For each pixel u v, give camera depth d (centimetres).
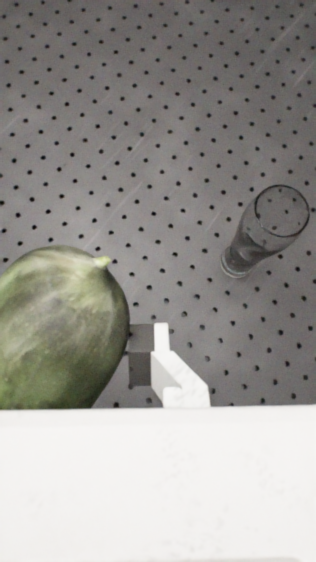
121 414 11.0
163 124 51.5
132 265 47.5
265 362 45.9
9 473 9.6
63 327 12.3
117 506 9.0
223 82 53.2
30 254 13.9
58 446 10.1
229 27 55.1
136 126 51.3
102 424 10.7
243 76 53.7
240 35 54.9
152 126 51.4
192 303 46.9
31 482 9.4
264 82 53.5
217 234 49.3
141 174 50.0
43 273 12.9
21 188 48.9
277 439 10.3
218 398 44.8
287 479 9.4
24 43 53.1
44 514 8.8
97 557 8.1
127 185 49.6
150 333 14.9
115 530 8.5
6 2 54.4
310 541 8.4
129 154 50.5
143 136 51.0
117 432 10.5
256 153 51.2
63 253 13.7
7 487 9.3
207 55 54.0
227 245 48.5
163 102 52.2
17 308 12.6
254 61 54.1
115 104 51.8
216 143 51.3
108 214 48.7
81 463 9.8
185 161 50.6
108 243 48.0
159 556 8.1
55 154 50.0
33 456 9.9
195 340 46.0
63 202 48.8
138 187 49.6
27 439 10.3
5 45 53.0
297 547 8.3
